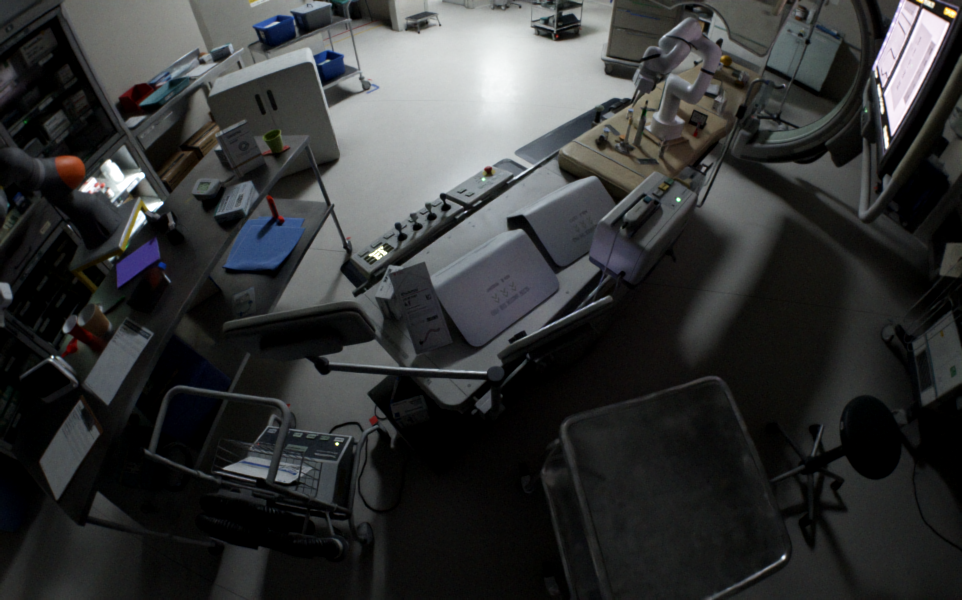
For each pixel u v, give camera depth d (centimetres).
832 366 180.3
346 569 138.5
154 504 112.8
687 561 66.8
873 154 322.2
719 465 78.5
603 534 72.3
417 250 139.1
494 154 298.4
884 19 277.6
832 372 178.1
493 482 161.1
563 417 177.4
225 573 132.5
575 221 133.6
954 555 96.2
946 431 133.8
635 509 74.9
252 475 102.5
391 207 266.0
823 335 192.8
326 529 148.5
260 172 157.3
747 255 231.7
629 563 68.1
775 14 108.8
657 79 387.7
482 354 111.5
